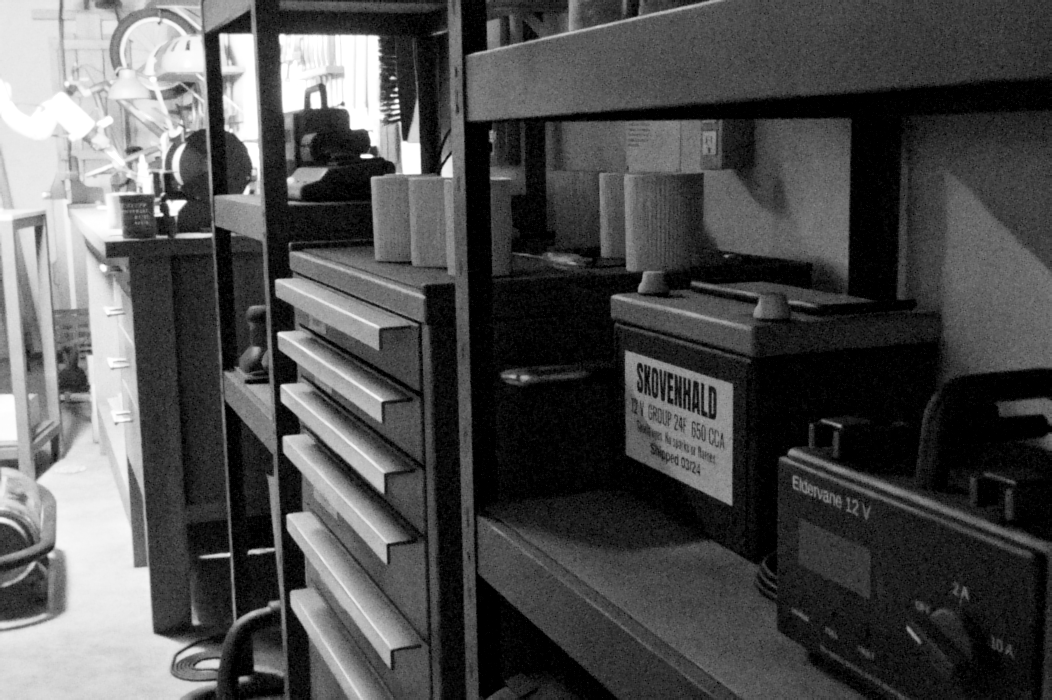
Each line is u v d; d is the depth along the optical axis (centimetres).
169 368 293.1
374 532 140.9
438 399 130.0
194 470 302.1
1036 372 76.1
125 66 571.7
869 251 136.0
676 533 113.0
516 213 214.5
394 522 143.8
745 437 103.7
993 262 122.7
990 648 66.8
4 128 702.3
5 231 420.2
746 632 89.9
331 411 167.3
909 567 72.6
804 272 143.2
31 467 432.9
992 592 66.4
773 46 68.1
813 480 80.9
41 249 461.4
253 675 265.7
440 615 133.4
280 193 200.1
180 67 488.4
